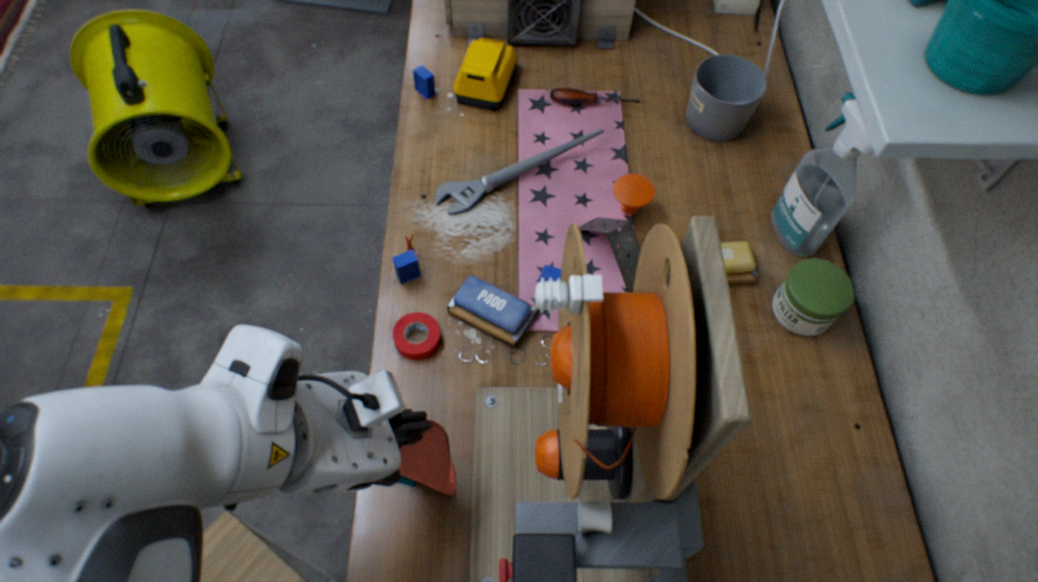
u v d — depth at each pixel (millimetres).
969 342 771
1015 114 565
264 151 2228
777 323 950
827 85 1117
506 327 895
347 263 2026
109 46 1898
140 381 1819
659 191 1059
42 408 392
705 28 1252
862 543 806
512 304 906
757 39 1242
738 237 1021
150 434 420
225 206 2114
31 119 2260
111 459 399
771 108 1156
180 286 1967
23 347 1856
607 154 1086
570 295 416
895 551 803
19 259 1993
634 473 668
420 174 1058
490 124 1115
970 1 524
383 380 562
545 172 1063
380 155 2237
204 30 2503
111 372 1829
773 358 923
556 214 1024
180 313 1924
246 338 515
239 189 2148
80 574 396
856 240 1019
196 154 1973
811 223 941
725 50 1224
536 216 1021
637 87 1170
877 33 610
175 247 2033
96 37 1932
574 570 515
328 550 1625
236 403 483
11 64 2375
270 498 1680
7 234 2034
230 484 469
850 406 892
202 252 2027
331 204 2131
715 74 1117
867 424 880
